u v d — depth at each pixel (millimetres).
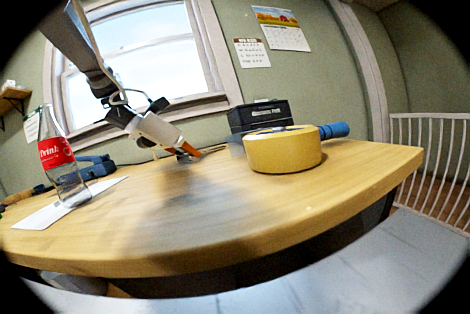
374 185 97
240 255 81
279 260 130
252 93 650
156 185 214
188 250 72
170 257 70
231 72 590
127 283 99
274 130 187
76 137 504
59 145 137
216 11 485
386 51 777
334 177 126
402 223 64
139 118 266
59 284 211
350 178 115
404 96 954
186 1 475
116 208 144
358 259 56
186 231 91
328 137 230
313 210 88
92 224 107
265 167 168
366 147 190
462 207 384
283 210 97
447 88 501
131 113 253
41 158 117
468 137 441
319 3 549
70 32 59
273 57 621
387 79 840
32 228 84
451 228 319
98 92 195
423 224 52
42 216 124
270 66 628
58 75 395
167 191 179
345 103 780
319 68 686
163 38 513
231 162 271
